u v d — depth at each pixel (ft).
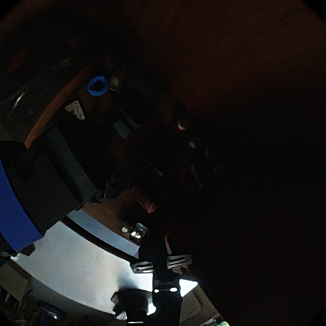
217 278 0.682
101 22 0.698
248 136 0.946
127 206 1.320
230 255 0.760
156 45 0.756
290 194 0.670
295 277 0.282
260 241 0.657
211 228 1.094
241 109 0.787
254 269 0.542
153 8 0.430
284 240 0.514
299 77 0.290
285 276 0.342
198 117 1.283
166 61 0.869
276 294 0.297
